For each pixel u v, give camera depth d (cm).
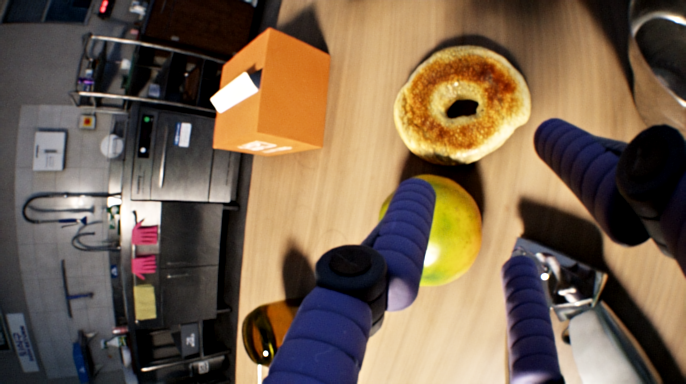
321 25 31.5
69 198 178.5
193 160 184.6
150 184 170.1
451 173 20.8
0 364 150.6
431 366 22.6
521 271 7.7
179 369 287.4
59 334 192.2
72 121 162.5
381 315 5.5
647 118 8.1
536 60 14.2
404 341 24.8
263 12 193.5
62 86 147.4
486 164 18.5
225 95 30.7
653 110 6.7
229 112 31.9
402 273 5.2
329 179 31.8
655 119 7.1
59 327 191.5
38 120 142.8
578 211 13.7
